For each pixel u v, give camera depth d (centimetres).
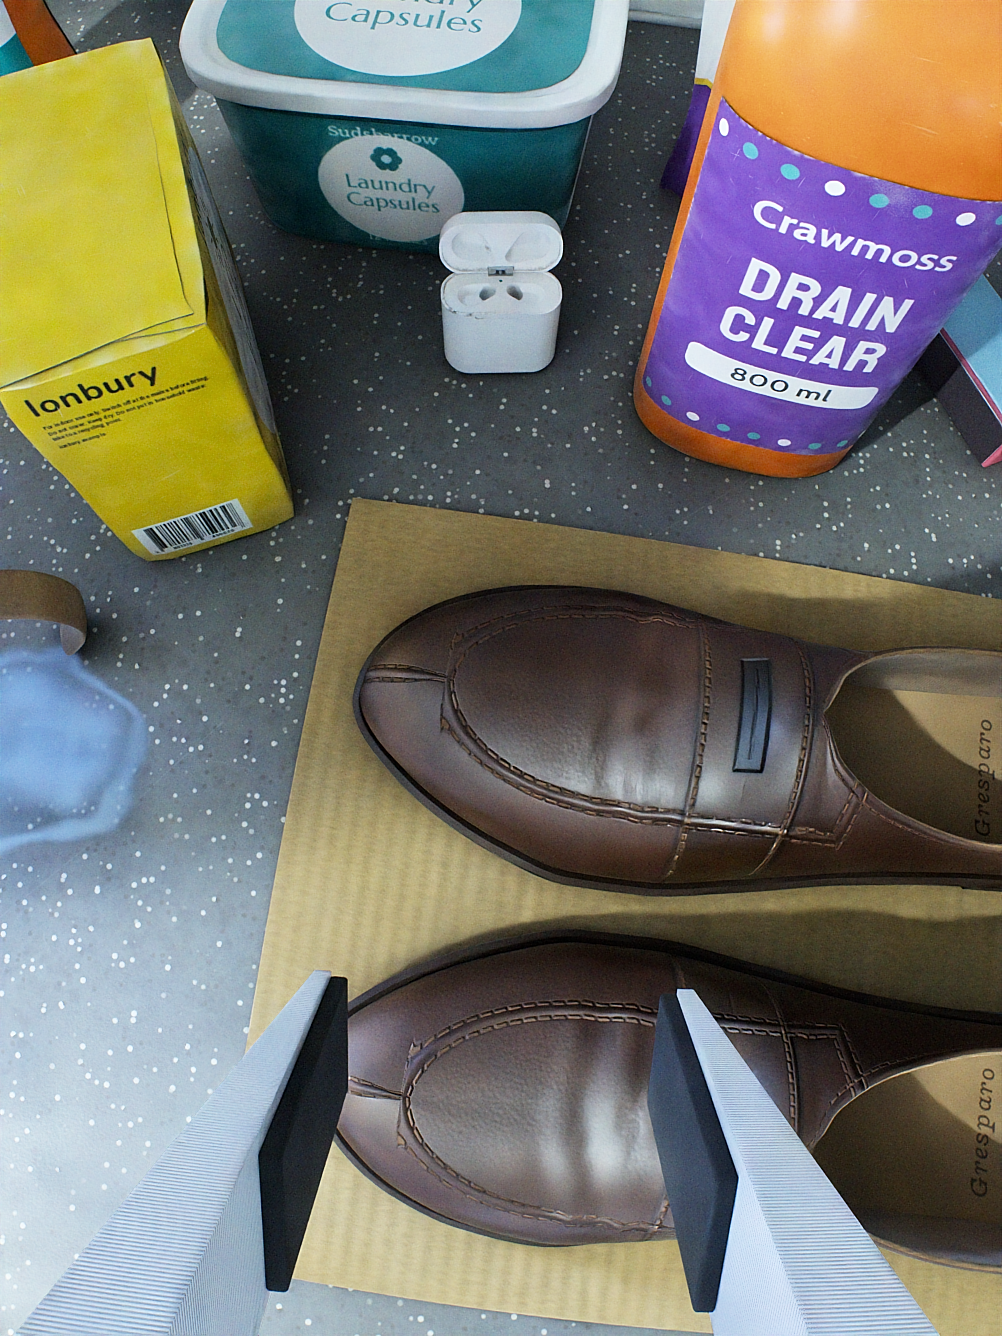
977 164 18.1
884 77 16.9
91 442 23.9
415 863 29.3
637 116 39.6
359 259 36.5
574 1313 25.4
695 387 29.6
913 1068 21.3
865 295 23.0
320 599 32.1
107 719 30.5
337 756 30.2
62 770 29.9
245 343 28.1
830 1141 25.4
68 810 29.6
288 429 34.0
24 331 21.3
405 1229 26.0
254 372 28.9
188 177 23.6
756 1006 23.6
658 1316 25.4
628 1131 22.7
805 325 24.8
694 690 25.7
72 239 22.2
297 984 28.0
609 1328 25.5
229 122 30.8
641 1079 23.1
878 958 28.8
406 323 35.6
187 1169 6.1
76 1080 27.0
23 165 23.0
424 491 33.4
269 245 36.6
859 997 26.7
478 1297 25.4
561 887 29.3
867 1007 24.8
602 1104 23.1
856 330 24.5
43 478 33.1
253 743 30.5
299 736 30.7
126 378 22.0
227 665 31.3
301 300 35.8
